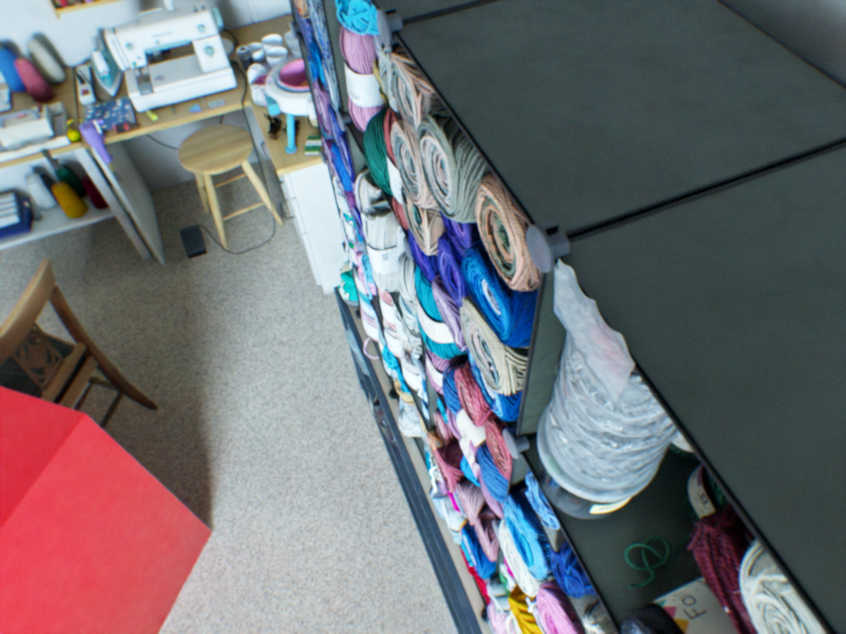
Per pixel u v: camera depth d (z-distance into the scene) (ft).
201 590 6.732
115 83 8.228
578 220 1.362
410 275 3.013
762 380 1.102
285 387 8.194
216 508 7.271
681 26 1.811
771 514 0.963
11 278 9.623
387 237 3.418
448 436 3.821
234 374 8.360
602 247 1.310
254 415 7.983
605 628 2.041
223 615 6.572
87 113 7.928
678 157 1.470
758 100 1.585
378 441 7.677
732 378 1.108
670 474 2.026
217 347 8.658
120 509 5.404
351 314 6.249
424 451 5.305
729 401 1.081
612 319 1.198
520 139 1.539
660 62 1.708
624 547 1.897
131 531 5.631
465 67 1.740
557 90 1.655
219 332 8.810
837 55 1.875
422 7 1.949
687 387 1.102
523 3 1.934
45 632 4.881
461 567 4.739
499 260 1.628
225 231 10.027
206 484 7.449
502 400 2.034
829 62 1.906
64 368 6.414
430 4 1.958
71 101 8.179
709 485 1.766
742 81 1.637
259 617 6.551
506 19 1.883
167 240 9.962
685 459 2.055
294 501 7.283
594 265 1.282
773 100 1.582
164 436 7.852
